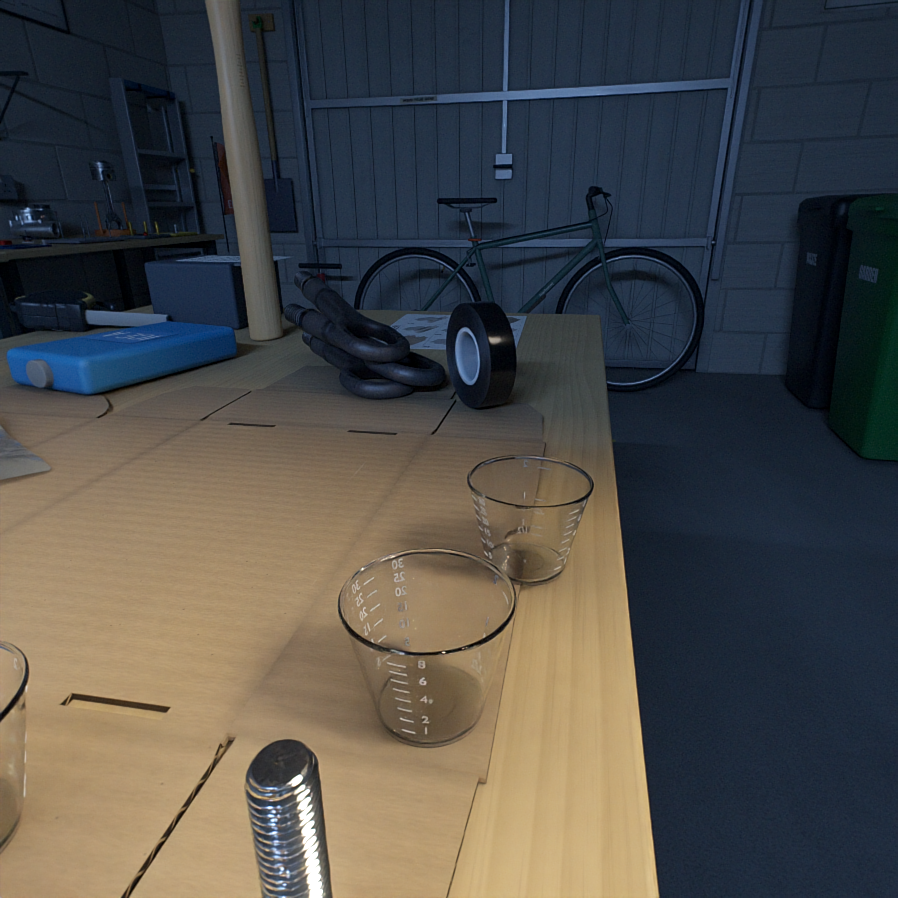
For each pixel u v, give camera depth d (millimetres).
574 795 157
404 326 745
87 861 141
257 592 234
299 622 218
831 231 2515
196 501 307
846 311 2364
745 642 1352
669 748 1096
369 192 3481
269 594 233
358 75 3280
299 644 207
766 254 3160
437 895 133
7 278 1939
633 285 3370
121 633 214
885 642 1353
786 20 2817
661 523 1845
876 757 1082
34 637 213
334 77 3307
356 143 3402
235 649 205
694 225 3213
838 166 2970
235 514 293
